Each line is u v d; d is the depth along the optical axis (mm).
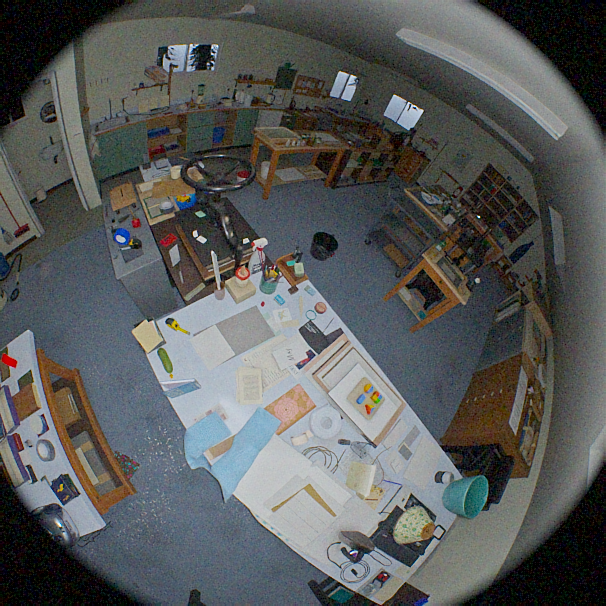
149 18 968
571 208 956
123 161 2420
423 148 4859
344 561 655
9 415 419
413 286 2812
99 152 1845
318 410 1051
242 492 725
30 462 380
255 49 2425
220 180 1025
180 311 1155
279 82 3233
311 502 760
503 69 442
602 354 484
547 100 359
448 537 1165
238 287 1249
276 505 724
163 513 1037
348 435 1072
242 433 915
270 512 703
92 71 1141
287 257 1479
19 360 614
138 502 1008
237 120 3171
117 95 1782
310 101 4209
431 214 2687
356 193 4002
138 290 1424
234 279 1267
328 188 3785
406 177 5204
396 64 2228
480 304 3557
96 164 2098
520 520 701
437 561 937
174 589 590
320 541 659
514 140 1710
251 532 1161
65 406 1001
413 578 880
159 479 1191
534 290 2691
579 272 994
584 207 661
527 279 3682
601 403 373
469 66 624
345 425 1097
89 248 1918
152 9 675
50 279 1563
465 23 286
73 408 1051
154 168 1788
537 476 953
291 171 3376
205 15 1179
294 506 735
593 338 650
